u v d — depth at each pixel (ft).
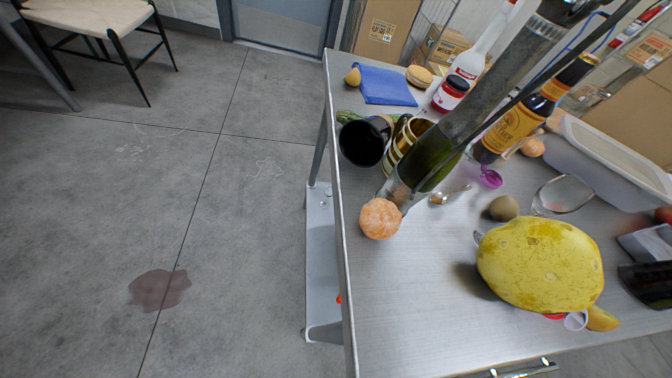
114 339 2.587
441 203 1.237
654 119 2.010
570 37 7.950
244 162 4.522
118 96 4.608
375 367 0.726
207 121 4.879
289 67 7.115
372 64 2.091
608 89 7.532
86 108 4.239
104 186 3.522
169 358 2.621
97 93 4.507
